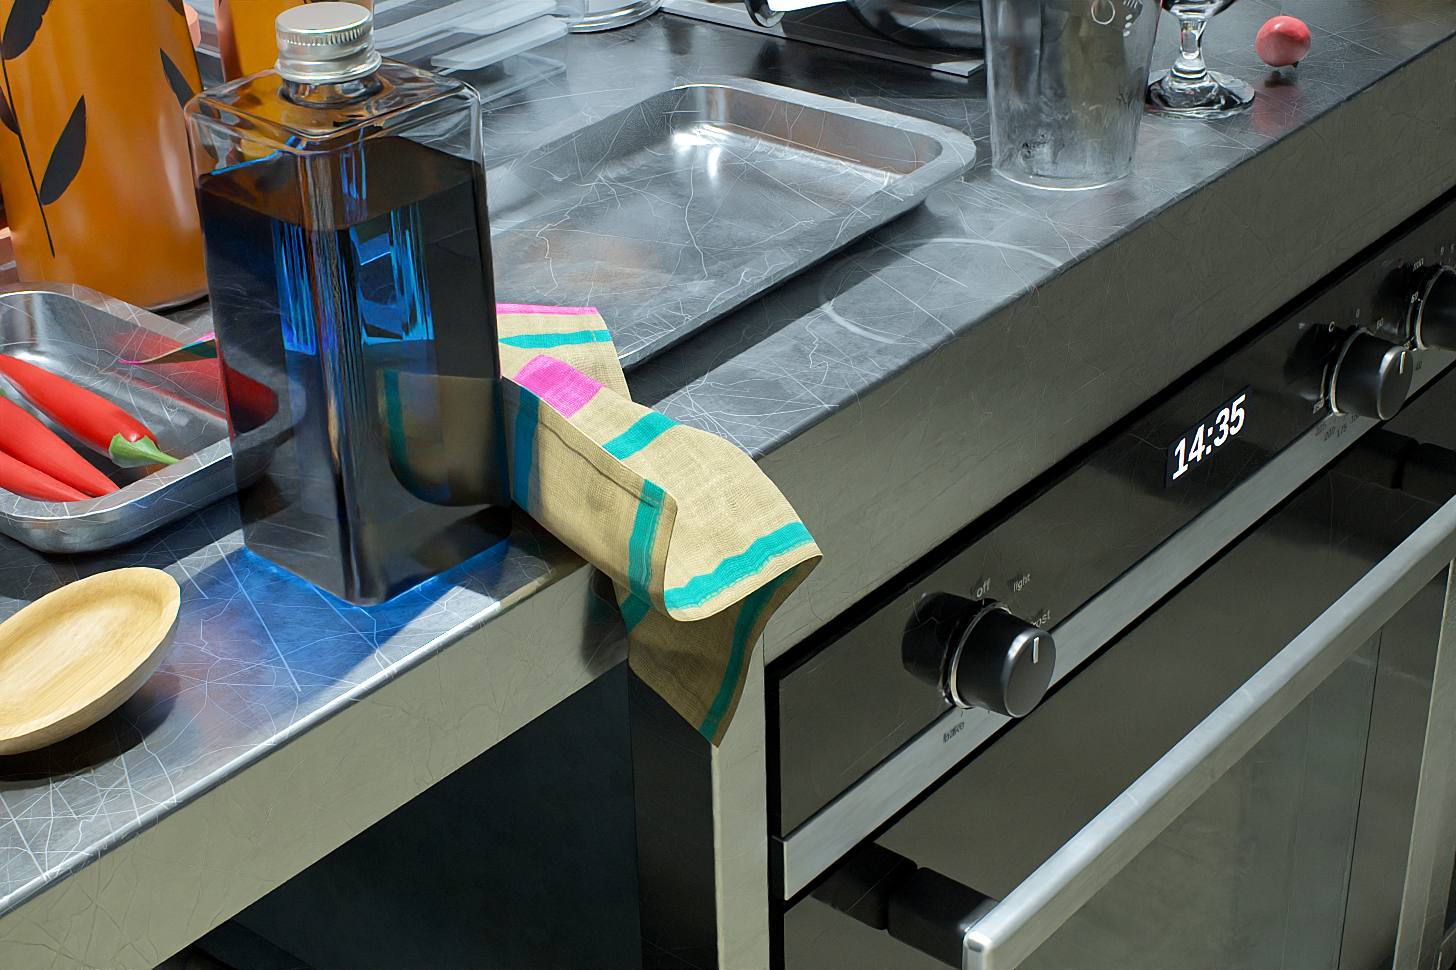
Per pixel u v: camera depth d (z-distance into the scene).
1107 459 0.975
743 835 0.840
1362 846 1.369
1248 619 1.139
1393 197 1.138
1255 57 1.094
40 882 0.589
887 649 0.881
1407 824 1.421
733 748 0.818
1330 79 1.066
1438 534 1.162
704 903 0.846
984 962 0.908
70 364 0.835
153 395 0.810
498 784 1.001
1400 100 1.090
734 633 0.768
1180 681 1.099
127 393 0.816
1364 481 1.203
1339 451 1.163
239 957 1.037
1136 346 0.976
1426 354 1.215
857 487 0.826
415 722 0.680
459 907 1.057
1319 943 1.403
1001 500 0.926
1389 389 1.124
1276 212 1.023
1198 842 1.422
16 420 0.764
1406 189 1.147
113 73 0.834
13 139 0.847
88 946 0.606
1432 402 1.245
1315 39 1.114
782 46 1.122
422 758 0.687
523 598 0.702
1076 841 0.957
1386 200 1.132
